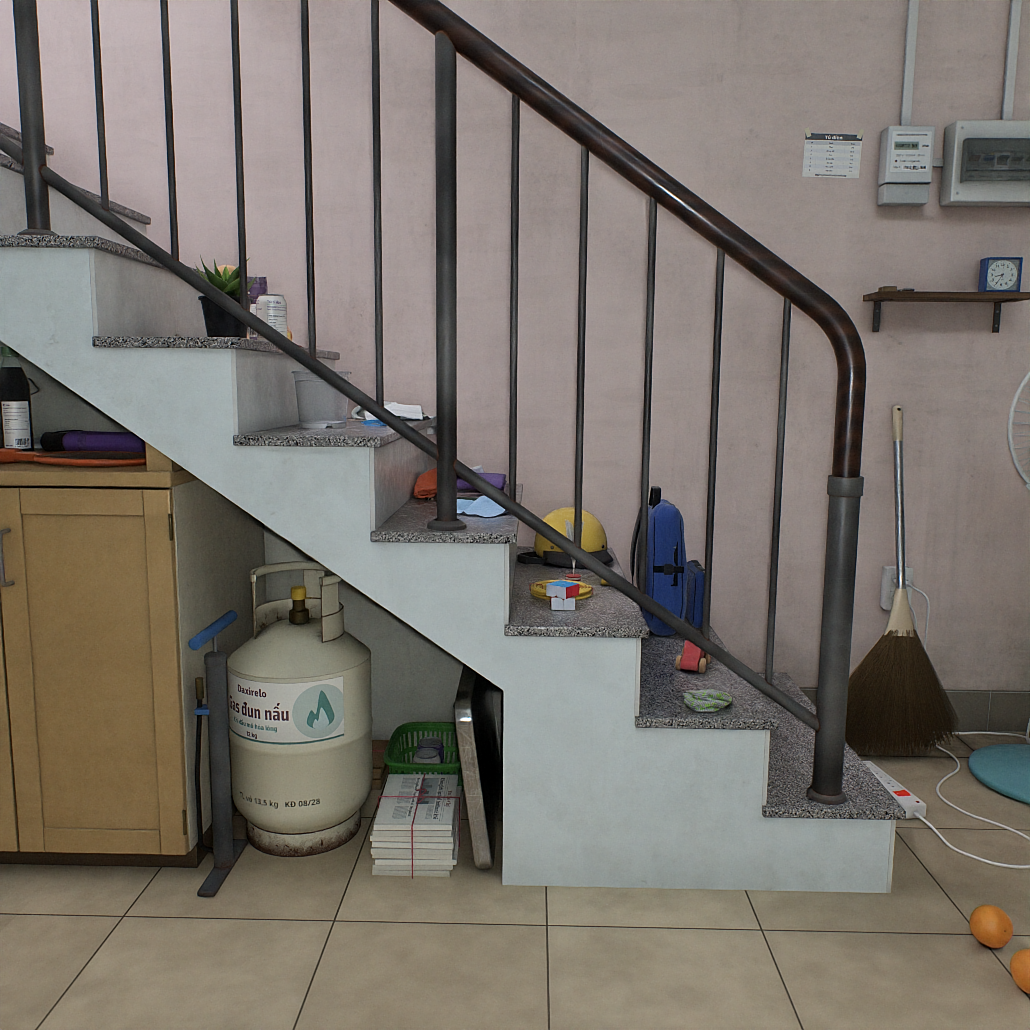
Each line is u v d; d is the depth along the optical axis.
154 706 1.748
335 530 1.699
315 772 1.847
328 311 2.495
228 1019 1.410
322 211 2.457
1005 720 2.611
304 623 1.935
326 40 2.394
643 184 1.626
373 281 2.481
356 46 2.395
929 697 2.401
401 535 1.685
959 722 2.615
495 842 1.937
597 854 1.780
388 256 2.471
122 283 1.751
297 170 2.443
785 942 1.618
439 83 1.609
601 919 1.682
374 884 1.792
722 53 2.377
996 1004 1.460
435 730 2.318
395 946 1.596
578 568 2.242
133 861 1.848
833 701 1.744
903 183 2.366
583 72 2.392
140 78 2.418
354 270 2.478
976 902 1.748
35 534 1.709
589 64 2.389
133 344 1.645
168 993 1.469
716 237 1.634
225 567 1.994
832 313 1.642
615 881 1.787
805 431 2.514
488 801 1.894
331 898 1.742
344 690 1.864
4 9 2.401
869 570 2.565
